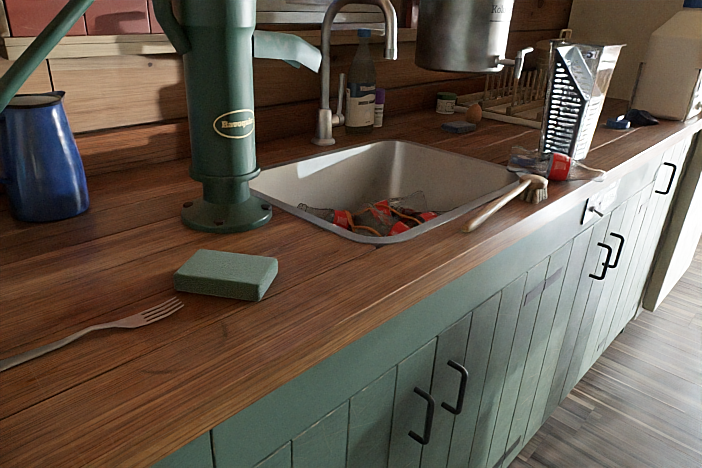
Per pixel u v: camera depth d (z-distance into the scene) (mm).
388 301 592
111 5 832
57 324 511
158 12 599
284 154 1068
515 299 990
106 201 800
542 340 1217
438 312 765
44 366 455
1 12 730
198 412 428
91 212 759
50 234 689
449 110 1506
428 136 1258
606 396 1765
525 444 1426
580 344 1524
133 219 744
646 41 1834
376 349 668
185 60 655
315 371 584
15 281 579
